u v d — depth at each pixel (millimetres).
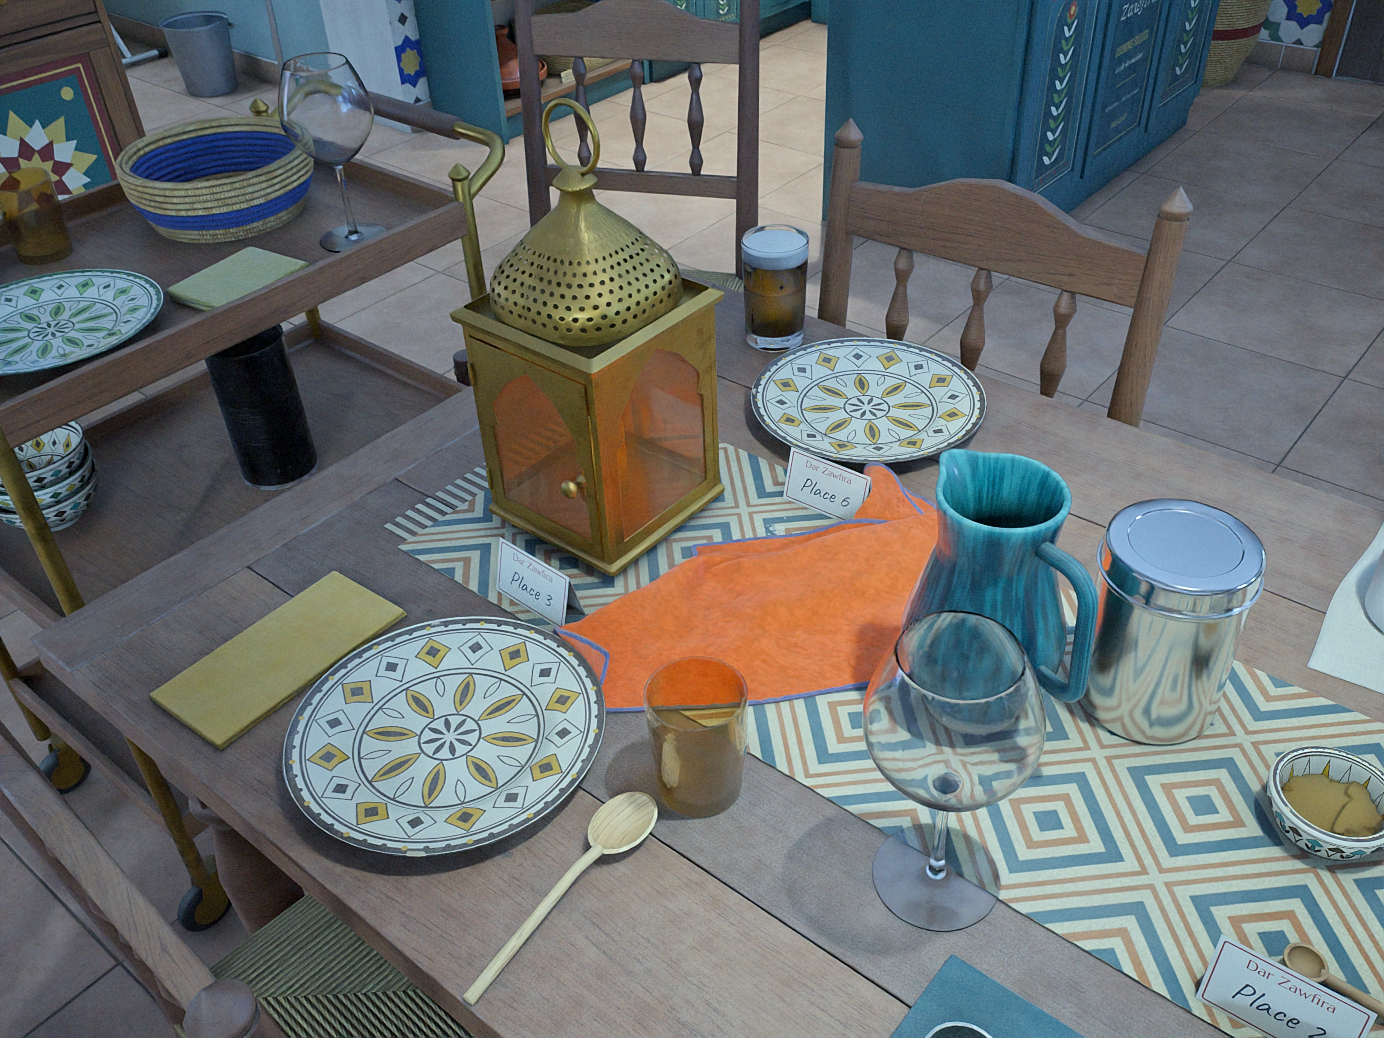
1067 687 823
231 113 4247
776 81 4308
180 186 1449
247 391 1524
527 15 2017
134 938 656
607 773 904
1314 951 754
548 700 945
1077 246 1304
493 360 1012
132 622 1056
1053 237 1316
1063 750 903
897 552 1061
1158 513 877
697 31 1963
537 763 895
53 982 1621
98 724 1708
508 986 771
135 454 1695
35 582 1483
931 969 770
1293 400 2598
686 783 881
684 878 829
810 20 4857
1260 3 3896
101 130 2865
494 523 1144
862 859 837
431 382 1785
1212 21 3605
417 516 1158
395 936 803
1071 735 914
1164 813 855
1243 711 927
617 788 893
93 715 1722
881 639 999
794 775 894
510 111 3895
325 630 1027
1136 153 3599
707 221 3415
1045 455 1200
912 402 1270
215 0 4466
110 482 1644
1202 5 3510
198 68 4318
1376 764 883
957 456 858
